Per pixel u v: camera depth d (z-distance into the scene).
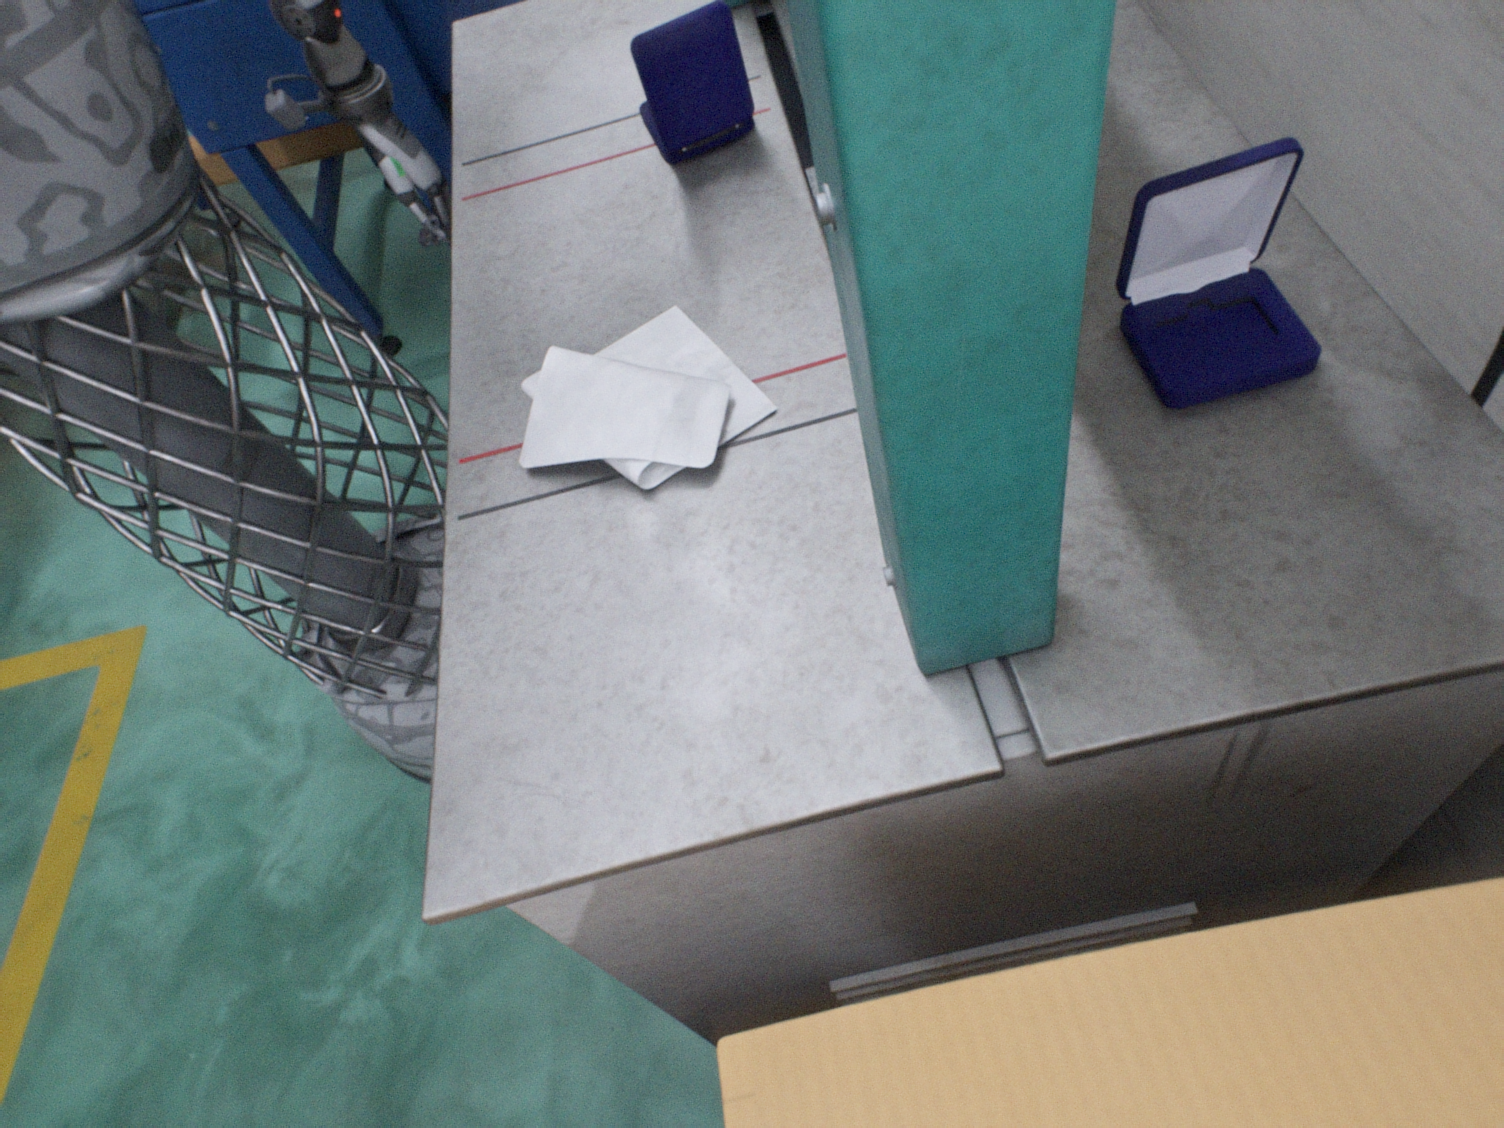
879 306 0.287
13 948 1.376
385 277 2.115
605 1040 1.141
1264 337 0.550
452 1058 1.168
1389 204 0.668
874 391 0.320
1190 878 0.678
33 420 2.047
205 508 0.965
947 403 0.325
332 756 1.443
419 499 1.714
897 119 0.242
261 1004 1.256
